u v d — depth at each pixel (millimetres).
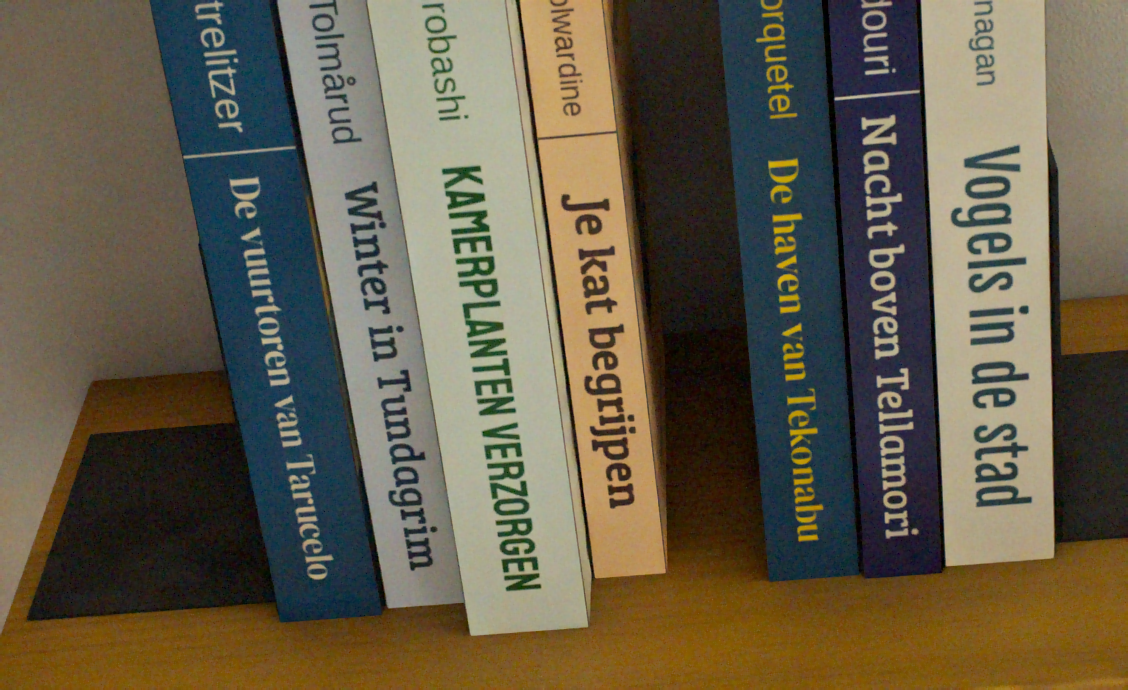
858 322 679
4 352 863
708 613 716
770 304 679
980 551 720
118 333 858
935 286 676
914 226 664
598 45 650
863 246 667
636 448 713
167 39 642
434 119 637
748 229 668
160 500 795
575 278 686
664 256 838
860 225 664
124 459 819
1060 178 820
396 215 669
